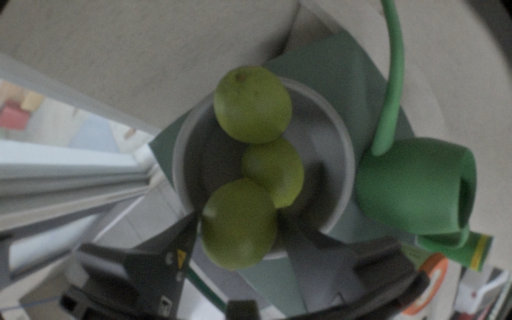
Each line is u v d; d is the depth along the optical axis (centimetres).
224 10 21.6
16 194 13.1
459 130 41.6
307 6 26.1
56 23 5.1
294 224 9.5
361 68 23.0
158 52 22.0
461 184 10.8
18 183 13.6
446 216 8.5
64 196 32.1
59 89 11.8
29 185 17.4
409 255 16.7
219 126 19.5
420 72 25.1
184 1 15.7
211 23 23.2
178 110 45.0
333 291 5.3
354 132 22.5
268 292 21.2
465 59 22.5
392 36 8.1
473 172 8.6
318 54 22.5
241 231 9.5
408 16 35.2
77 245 70.6
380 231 22.6
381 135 16.6
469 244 10.2
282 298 21.3
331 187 17.2
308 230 8.7
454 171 8.2
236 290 80.4
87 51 11.7
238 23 26.8
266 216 10.5
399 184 14.0
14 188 12.1
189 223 9.6
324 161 19.4
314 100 15.0
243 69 9.6
